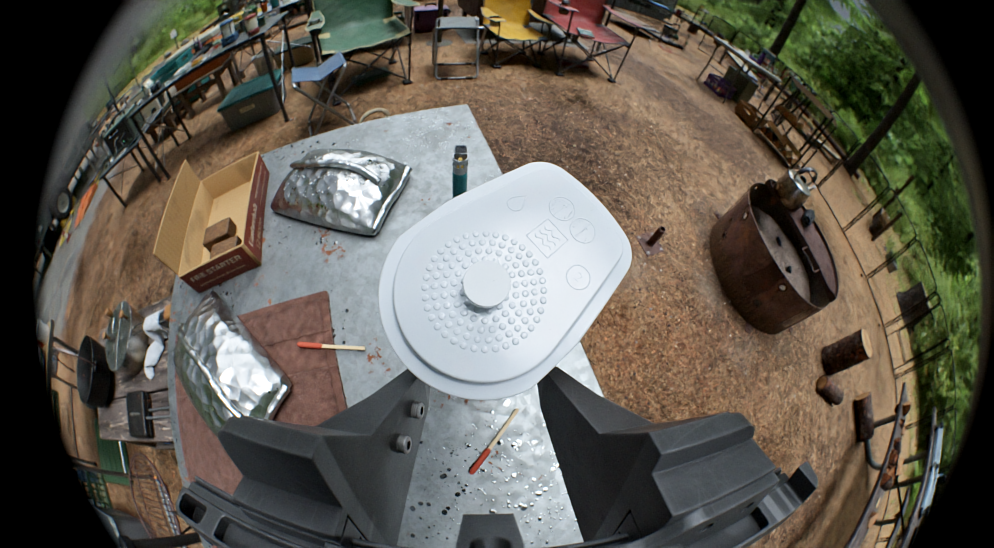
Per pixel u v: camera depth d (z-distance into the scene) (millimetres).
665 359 1106
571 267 97
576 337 95
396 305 85
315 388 223
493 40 2360
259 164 294
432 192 348
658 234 1279
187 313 218
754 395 1072
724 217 1392
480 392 86
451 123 418
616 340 1117
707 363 1122
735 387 1082
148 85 540
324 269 282
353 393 233
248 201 255
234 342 193
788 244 1403
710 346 1163
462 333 86
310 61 1939
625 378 1049
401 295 86
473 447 230
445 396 247
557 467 230
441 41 2206
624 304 1196
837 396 1022
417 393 96
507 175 107
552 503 213
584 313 98
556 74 2080
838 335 1363
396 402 79
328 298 266
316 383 225
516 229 97
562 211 102
